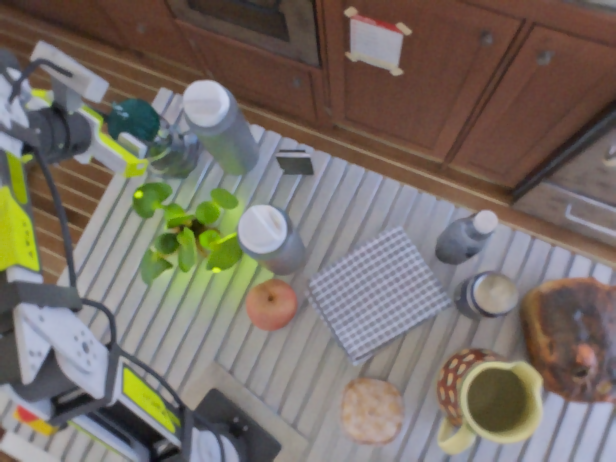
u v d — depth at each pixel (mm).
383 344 681
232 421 721
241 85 1730
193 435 587
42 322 379
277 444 708
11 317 367
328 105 1577
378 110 1462
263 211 568
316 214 793
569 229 1573
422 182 1696
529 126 1197
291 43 1306
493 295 631
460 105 1235
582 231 1544
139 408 483
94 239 829
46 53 538
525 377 574
